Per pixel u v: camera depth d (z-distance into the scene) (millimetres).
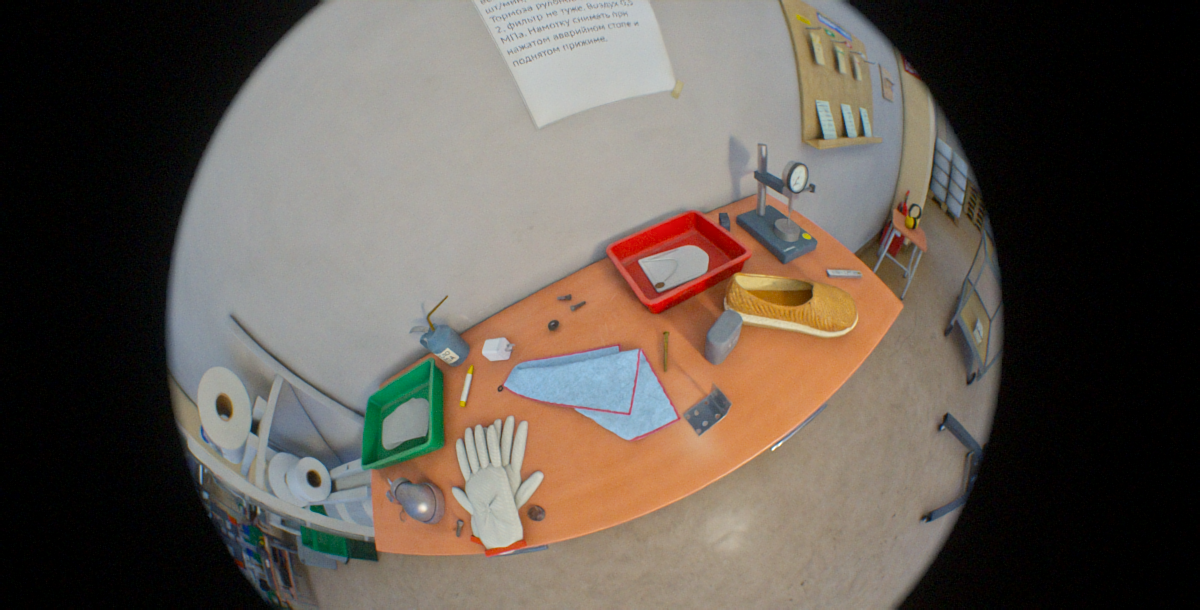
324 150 218
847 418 756
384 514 377
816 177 577
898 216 667
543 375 444
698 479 286
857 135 417
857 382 809
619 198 512
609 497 311
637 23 230
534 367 461
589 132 392
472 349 572
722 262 471
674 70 316
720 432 311
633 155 446
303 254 318
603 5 194
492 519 312
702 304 438
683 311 444
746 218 492
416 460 442
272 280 295
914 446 416
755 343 362
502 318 597
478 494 343
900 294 838
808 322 311
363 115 219
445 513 355
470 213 438
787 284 356
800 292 353
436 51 195
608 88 333
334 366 542
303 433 681
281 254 280
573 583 793
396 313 524
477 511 327
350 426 755
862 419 706
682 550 766
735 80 332
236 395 229
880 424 629
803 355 316
